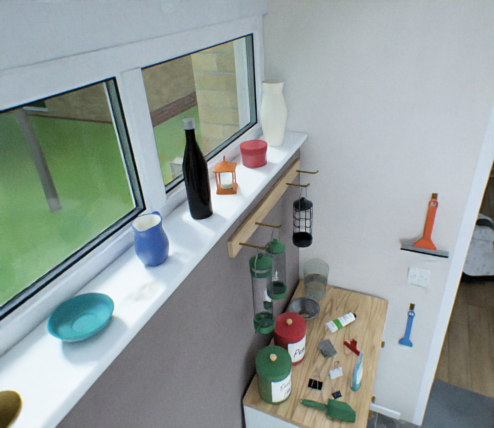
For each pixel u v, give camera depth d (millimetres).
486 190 4449
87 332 718
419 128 1438
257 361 1400
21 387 640
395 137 1489
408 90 1392
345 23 1373
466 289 3104
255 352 1551
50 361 680
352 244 1802
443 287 1716
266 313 1329
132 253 944
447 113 1377
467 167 1436
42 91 694
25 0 624
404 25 1304
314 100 1549
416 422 2197
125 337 720
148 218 894
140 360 832
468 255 3013
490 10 1202
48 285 793
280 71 1550
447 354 2590
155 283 840
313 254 1926
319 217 1805
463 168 1443
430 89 1362
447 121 1389
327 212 1774
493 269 3041
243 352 1421
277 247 1266
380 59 1382
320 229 1835
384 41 1350
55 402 612
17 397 619
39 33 656
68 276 824
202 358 1110
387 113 1459
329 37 1416
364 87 1448
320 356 1596
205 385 1159
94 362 672
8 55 616
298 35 1457
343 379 1500
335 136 1584
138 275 869
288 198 1634
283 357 1407
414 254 1696
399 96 1414
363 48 1387
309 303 1800
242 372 1446
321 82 1504
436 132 1421
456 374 2462
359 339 1659
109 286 843
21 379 654
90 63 779
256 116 1620
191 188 1011
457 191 1492
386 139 1506
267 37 1508
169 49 998
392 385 2137
